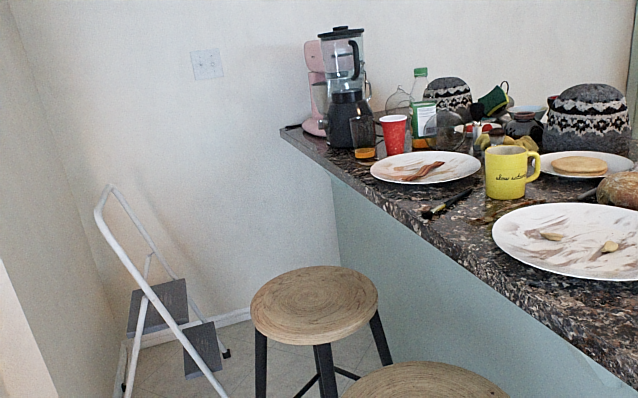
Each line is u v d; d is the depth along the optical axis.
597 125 1.086
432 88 1.605
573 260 0.656
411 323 1.554
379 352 1.243
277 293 1.199
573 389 0.859
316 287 1.206
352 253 2.031
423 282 1.393
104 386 1.637
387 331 1.809
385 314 1.788
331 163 1.338
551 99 1.288
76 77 1.677
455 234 0.794
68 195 1.740
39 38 1.605
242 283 2.144
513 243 0.711
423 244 1.337
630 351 0.480
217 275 2.093
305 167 2.062
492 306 1.061
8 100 1.341
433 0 2.004
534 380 0.968
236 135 1.923
